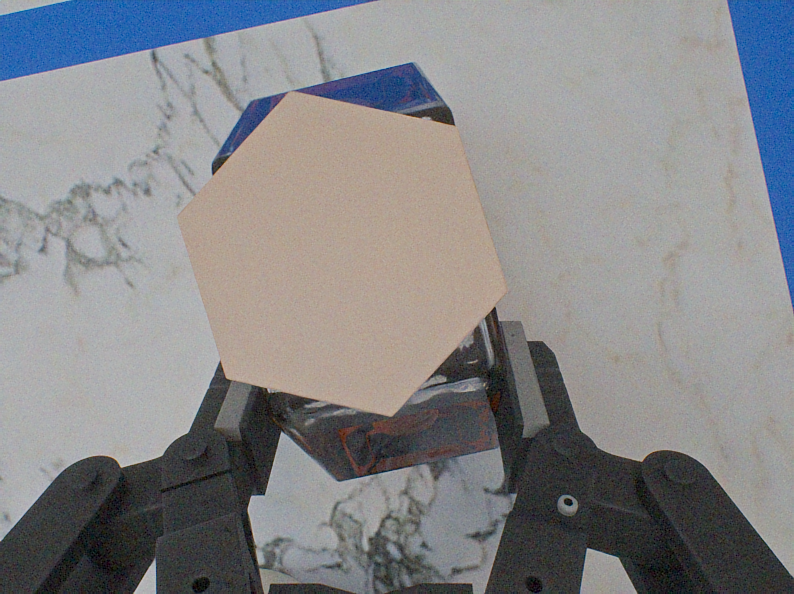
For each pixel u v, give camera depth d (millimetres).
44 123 219
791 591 79
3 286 221
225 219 91
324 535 219
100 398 221
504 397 123
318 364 91
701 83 212
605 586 216
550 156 214
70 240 220
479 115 215
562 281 215
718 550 85
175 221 219
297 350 91
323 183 91
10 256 221
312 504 219
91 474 99
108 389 221
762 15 211
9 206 220
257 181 91
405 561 218
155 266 219
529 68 214
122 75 218
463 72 215
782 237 212
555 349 216
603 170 214
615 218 214
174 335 219
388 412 91
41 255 220
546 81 214
